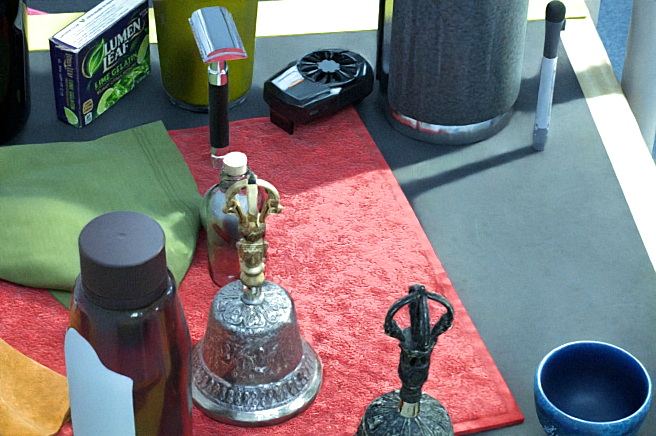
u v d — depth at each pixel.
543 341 1.266
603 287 1.308
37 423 1.182
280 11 1.556
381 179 1.385
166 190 1.363
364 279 1.302
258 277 1.167
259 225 1.137
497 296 1.298
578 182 1.395
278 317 1.175
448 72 1.376
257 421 1.189
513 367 1.246
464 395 1.219
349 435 1.190
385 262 1.316
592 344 1.182
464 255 1.330
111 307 1.033
